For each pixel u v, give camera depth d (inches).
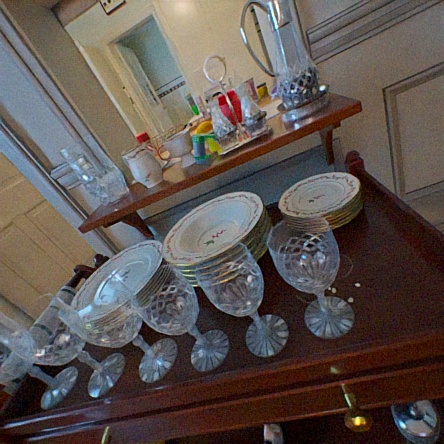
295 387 12.49
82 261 85.25
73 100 33.51
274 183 39.03
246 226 18.08
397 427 23.22
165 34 158.96
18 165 37.77
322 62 30.29
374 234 17.11
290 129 25.63
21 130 35.65
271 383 12.10
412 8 27.07
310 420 26.44
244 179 38.16
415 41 28.93
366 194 20.89
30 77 31.05
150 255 24.71
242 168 37.84
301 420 26.77
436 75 30.47
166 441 29.79
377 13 27.18
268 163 37.31
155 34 324.74
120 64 172.66
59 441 16.99
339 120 24.29
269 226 19.54
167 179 31.62
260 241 18.61
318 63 30.07
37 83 31.49
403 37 28.76
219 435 29.02
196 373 14.68
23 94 33.10
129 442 16.87
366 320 12.84
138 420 14.81
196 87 157.01
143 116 185.64
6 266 63.55
